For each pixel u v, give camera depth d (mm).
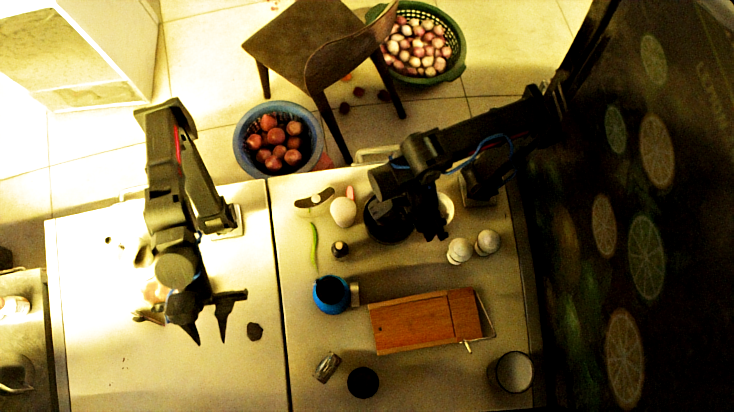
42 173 2480
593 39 563
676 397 564
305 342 1320
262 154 1884
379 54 1625
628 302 691
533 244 1136
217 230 1246
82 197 2421
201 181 1120
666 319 573
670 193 492
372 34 1350
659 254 562
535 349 1137
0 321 1667
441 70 1742
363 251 1257
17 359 1573
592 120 668
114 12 1838
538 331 1131
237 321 1370
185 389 1426
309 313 1311
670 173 477
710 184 388
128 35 1976
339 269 1280
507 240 1140
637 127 528
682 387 545
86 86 2125
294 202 1221
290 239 1312
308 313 1312
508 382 1056
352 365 1287
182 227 877
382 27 1373
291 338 1330
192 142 1059
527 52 1724
